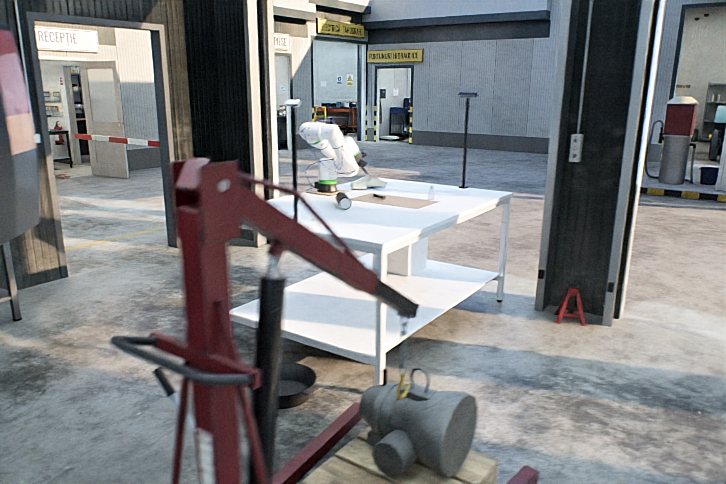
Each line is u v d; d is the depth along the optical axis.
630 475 2.615
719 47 18.440
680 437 2.902
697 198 9.084
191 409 3.124
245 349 3.840
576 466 2.676
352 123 22.631
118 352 3.782
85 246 6.246
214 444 1.436
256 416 1.595
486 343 3.956
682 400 3.247
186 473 2.608
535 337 4.056
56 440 2.840
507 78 15.385
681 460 2.722
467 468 2.431
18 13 4.569
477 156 14.573
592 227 4.345
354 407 2.865
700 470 2.651
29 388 3.324
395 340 3.441
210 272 1.332
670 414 3.107
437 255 6.009
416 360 3.704
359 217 3.606
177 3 5.726
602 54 4.051
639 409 3.154
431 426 2.263
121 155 10.655
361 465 2.449
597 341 3.998
